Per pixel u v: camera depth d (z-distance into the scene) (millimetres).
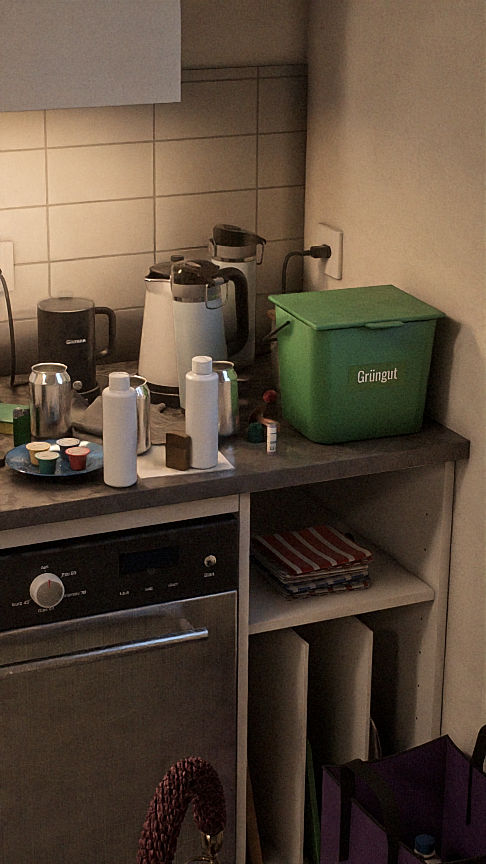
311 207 3192
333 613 2833
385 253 2955
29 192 2986
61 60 2583
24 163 2967
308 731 3166
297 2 3092
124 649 2597
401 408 2769
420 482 2903
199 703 2756
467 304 2730
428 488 2880
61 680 2638
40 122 2956
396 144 2872
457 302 2758
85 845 2751
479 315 2702
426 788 2895
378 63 2892
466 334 2745
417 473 2908
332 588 2878
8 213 2982
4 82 2558
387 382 2740
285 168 3173
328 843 2806
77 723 2674
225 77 3069
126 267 3104
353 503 3143
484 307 2685
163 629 2685
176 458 2626
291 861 3007
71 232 3041
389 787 2585
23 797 2675
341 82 3021
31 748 2654
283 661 2927
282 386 2836
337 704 3036
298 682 2881
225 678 2762
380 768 2833
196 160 3096
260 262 3075
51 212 3014
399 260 2913
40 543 2578
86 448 2625
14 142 2948
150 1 2612
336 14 3006
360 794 2831
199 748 2783
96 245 3068
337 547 2926
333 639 3017
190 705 2750
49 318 2851
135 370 3113
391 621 3065
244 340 3036
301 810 2943
